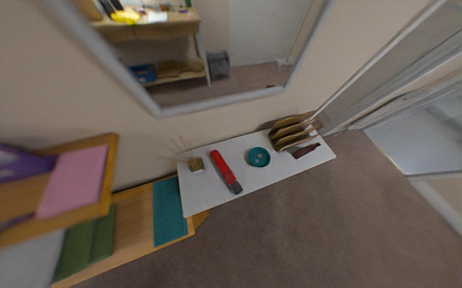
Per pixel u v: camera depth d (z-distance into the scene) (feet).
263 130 2.026
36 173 0.788
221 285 2.844
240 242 3.284
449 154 5.301
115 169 1.601
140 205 2.110
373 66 3.497
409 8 0.890
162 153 1.664
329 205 3.901
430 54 2.232
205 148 1.792
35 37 0.441
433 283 3.087
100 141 0.946
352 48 1.078
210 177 1.589
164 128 1.202
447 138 5.798
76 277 1.623
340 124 4.298
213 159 1.564
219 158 1.552
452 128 6.195
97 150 0.882
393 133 5.699
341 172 4.506
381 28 0.977
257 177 1.630
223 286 2.838
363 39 1.023
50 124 0.756
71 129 0.842
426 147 5.410
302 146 1.922
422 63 2.343
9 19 0.389
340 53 1.086
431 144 5.524
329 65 1.188
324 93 1.704
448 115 6.181
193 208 1.400
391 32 1.056
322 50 0.986
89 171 0.804
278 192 4.006
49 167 0.802
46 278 1.209
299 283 2.946
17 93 0.564
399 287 3.011
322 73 1.269
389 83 2.853
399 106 3.662
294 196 3.974
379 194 4.183
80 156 0.848
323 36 0.869
